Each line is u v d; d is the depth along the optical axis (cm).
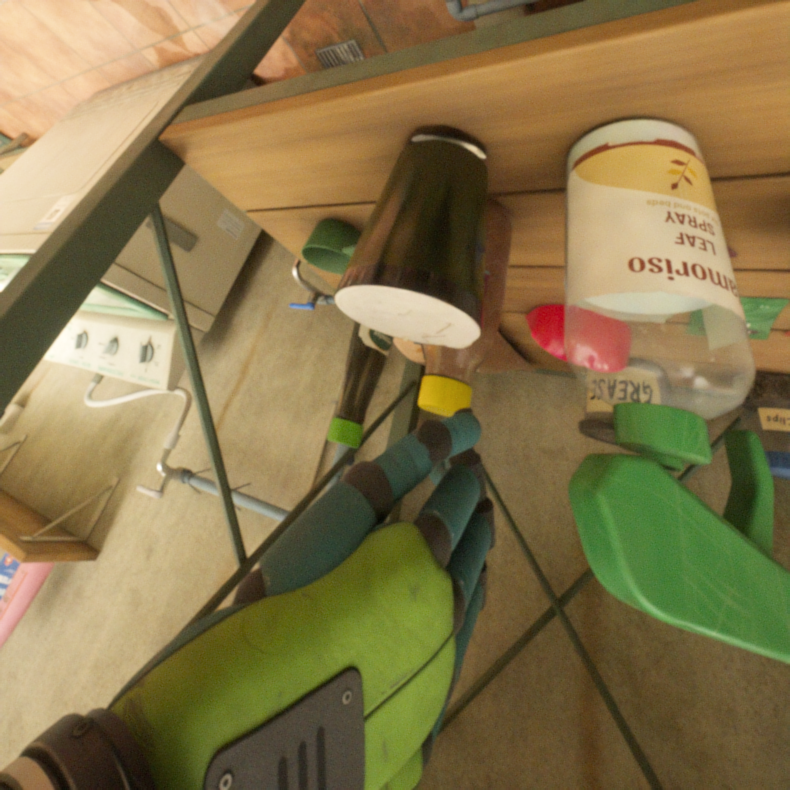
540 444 73.1
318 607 11.7
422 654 12.4
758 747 46.7
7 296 29.2
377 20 110.9
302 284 101.7
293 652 10.9
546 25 23.4
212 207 117.8
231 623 11.2
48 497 111.1
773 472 44.9
